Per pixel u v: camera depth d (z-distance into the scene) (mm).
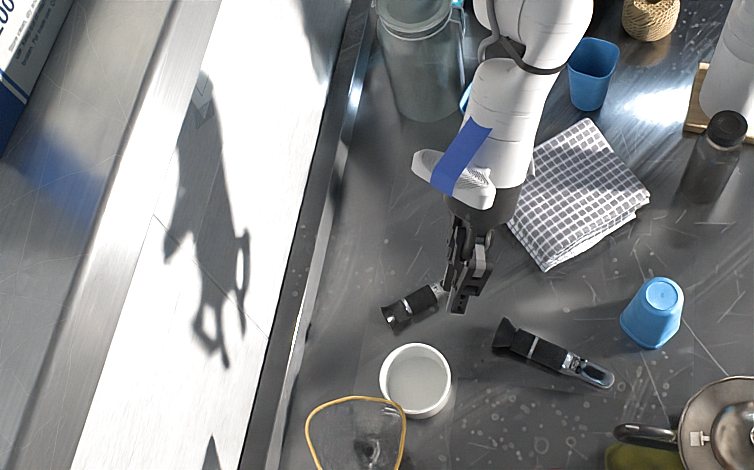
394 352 1002
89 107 300
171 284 751
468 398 1008
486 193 705
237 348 931
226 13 803
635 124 1141
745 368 971
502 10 670
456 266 814
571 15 646
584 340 1017
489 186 710
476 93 720
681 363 986
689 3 1217
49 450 260
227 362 905
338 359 1058
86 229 276
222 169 841
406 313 1042
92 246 275
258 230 961
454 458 979
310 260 1076
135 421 707
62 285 268
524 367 1014
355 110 1220
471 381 1017
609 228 1046
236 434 954
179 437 800
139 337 700
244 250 923
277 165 1005
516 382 1007
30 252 276
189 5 326
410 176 1162
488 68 715
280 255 1049
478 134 723
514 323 1041
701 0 1216
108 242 283
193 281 798
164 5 317
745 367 972
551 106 1176
